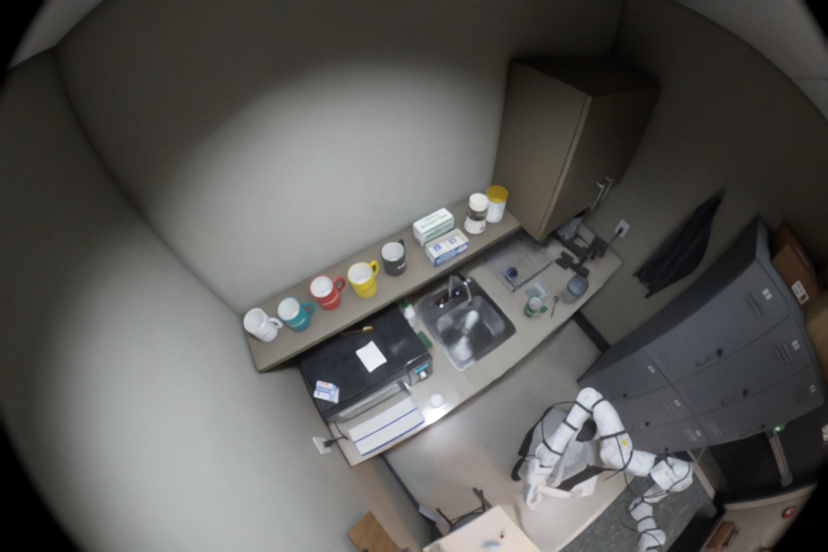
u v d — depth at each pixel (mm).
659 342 1063
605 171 1063
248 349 800
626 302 1684
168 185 462
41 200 114
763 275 478
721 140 706
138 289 361
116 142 307
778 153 430
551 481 1220
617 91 672
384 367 1009
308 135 620
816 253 313
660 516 1034
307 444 775
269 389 781
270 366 784
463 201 1178
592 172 969
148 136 361
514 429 1791
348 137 691
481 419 1858
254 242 734
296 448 682
